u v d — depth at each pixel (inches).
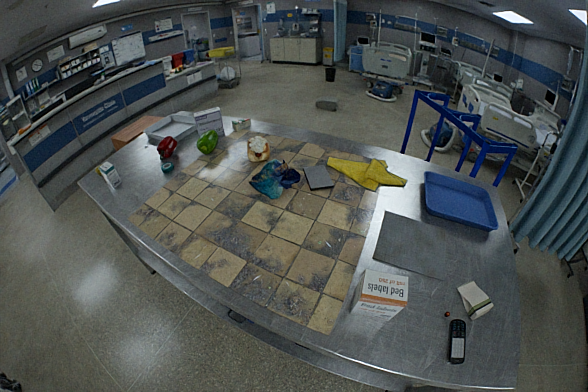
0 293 38.48
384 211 24.94
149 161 35.75
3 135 75.70
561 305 28.90
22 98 88.49
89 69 139.35
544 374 17.00
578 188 23.43
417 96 47.21
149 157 36.78
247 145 33.94
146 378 34.79
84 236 66.28
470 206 24.20
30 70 85.45
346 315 16.69
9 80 69.80
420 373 11.88
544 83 79.73
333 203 26.26
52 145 69.09
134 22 156.59
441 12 143.48
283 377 37.55
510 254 17.86
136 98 105.98
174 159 35.45
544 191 32.06
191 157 35.46
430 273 18.32
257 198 27.47
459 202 24.91
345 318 16.51
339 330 15.79
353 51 202.74
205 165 33.32
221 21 258.51
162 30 190.44
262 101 149.45
